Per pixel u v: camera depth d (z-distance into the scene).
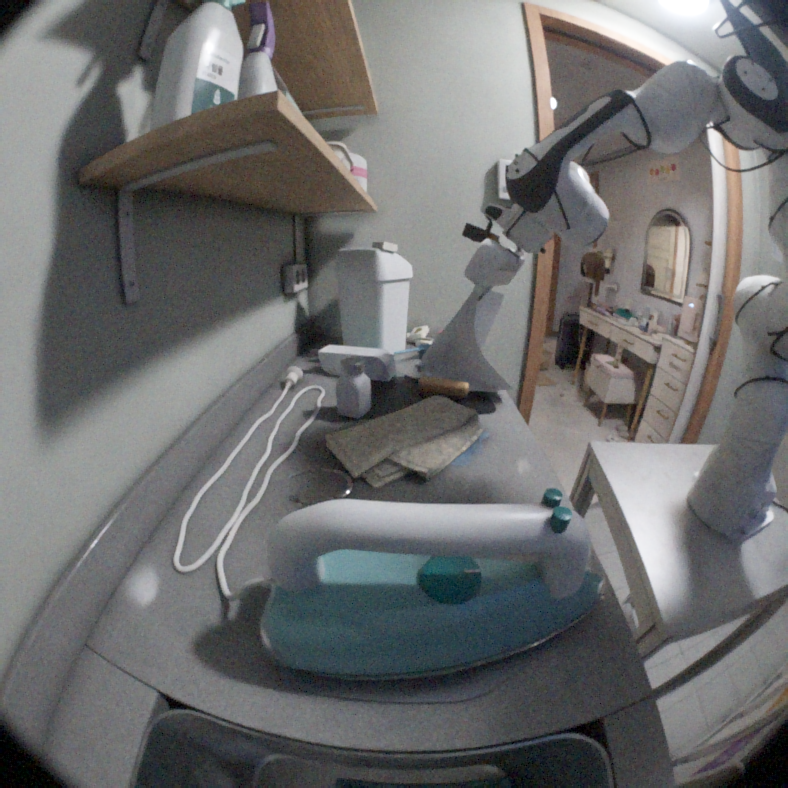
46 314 0.163
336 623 0.163
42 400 0.163
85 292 0.209
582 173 0.405
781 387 0.228
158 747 0.080
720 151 0.657
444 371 0.730
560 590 0.175
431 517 0.162
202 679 0.151
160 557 0.258
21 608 0.081
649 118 0.240
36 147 0.093
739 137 0.184
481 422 0.545
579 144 0.306
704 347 1.026
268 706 0.145
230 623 0.210
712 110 0.180
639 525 0.358
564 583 0.171
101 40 0.084
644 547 0.320
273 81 0.255
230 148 0.212
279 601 0.169
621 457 0.513
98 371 0.236
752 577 0.197
